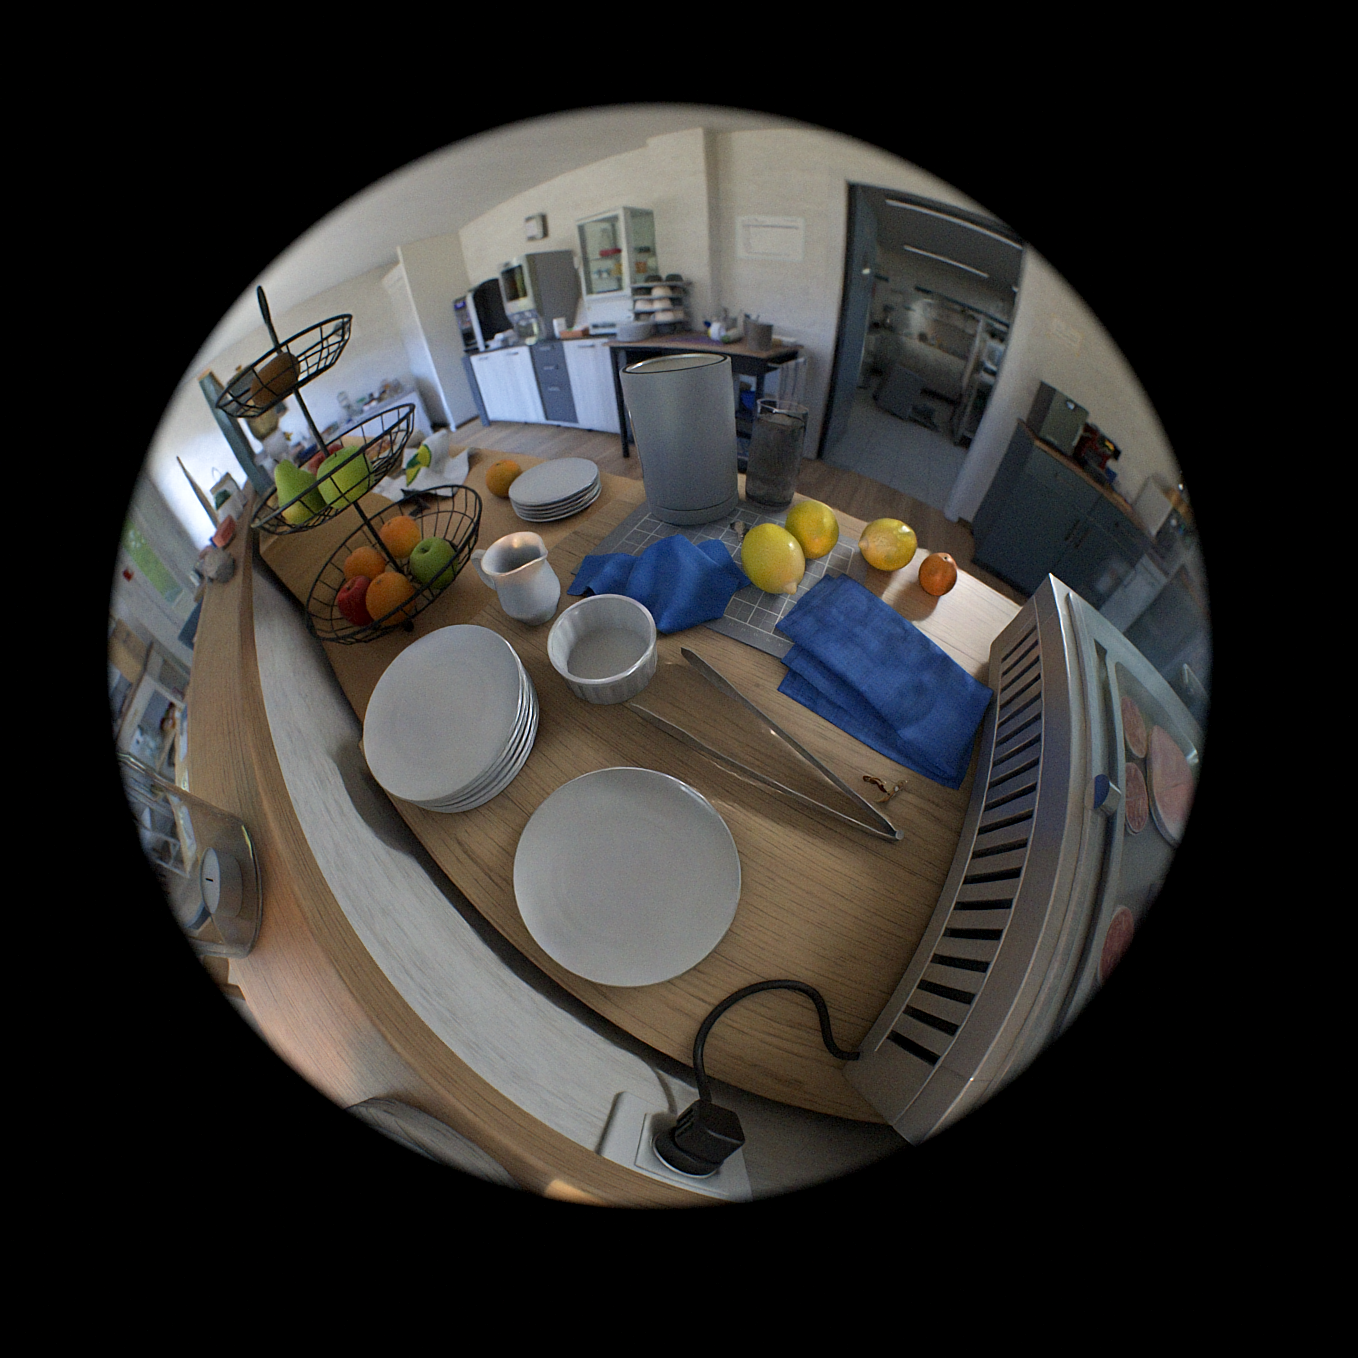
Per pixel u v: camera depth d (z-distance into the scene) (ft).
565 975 0.609
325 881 0.375
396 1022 0.230
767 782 0.818
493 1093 0.206
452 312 7.692
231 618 0.690
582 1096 0.300
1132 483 2.236
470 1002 0.411
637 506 1.526
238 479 5.728
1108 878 0.218
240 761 0.403
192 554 4.796
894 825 0.750
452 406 10.240
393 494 2.318
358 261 3.802
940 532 5.938
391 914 0.487
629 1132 0.225
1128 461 2.084
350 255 3.133
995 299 6.726
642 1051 0.544
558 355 6.944
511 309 6.184
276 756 0.505
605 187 3.576
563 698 1.020
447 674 0.905
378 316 6.791
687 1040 0.508
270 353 0.381
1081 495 2.780
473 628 0.959
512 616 1.096
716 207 3.428
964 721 0.835
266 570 1.364
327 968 0.232
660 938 0.641
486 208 4.210
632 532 1.405
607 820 0.802
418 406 9.469
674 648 1.094
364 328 6.697
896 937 0.588
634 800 0.823
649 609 1.161
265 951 0.209
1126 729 0.374
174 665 2.793
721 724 0.950
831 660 0.984
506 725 0.794
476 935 0.671
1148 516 1.994
